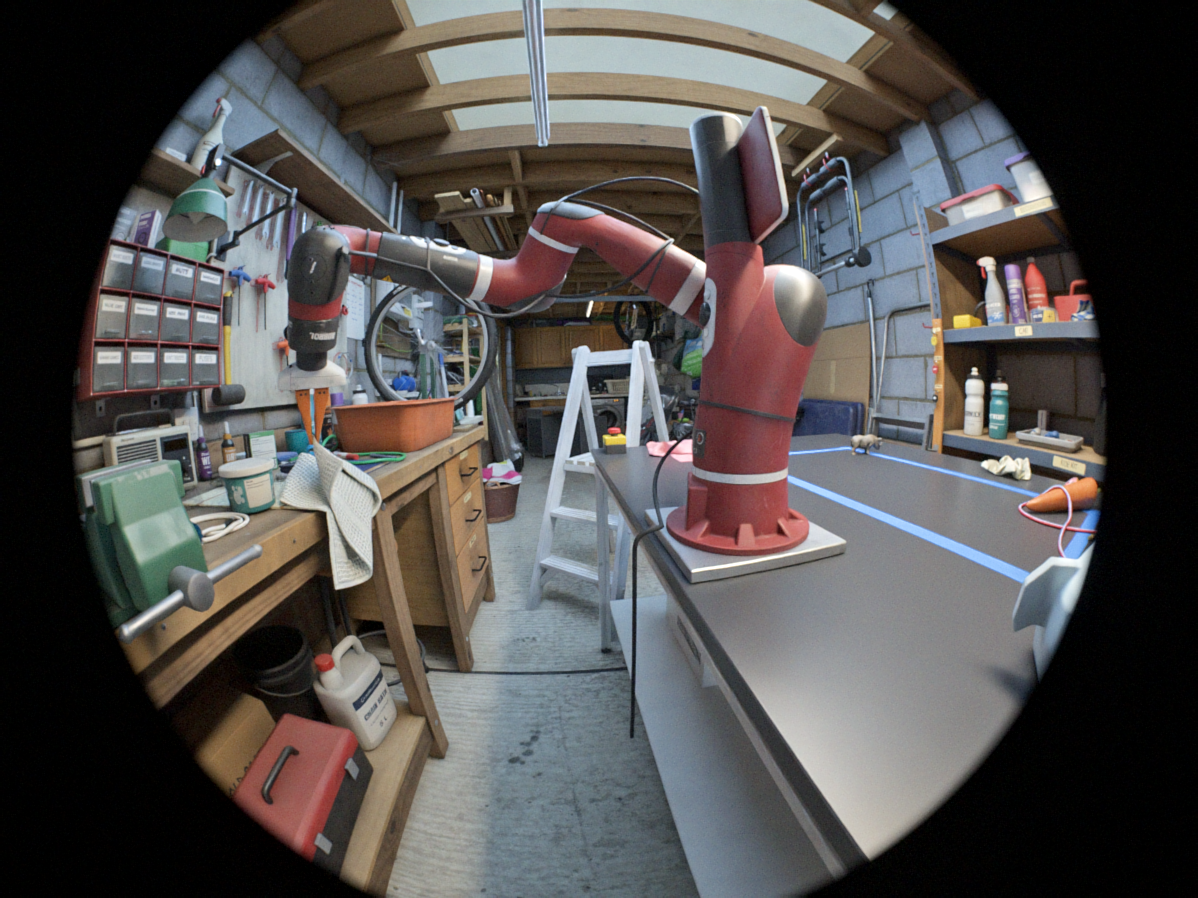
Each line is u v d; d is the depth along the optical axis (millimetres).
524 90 1251
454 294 600
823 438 1366
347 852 315
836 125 1326
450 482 1306
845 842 84
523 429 7116
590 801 724
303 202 1080
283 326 1056
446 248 624
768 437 442
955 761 92
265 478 490
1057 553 230
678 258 629
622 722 1035
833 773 137
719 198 449
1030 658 125
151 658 140
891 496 618
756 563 414
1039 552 260
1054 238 494
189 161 465
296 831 246
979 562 310
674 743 723
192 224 416
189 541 186
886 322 1681
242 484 451
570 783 791
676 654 1078
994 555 310
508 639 1516
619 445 1249
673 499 734
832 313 2195
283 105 779
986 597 242
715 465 473
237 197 706
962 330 878
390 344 2013
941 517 473
